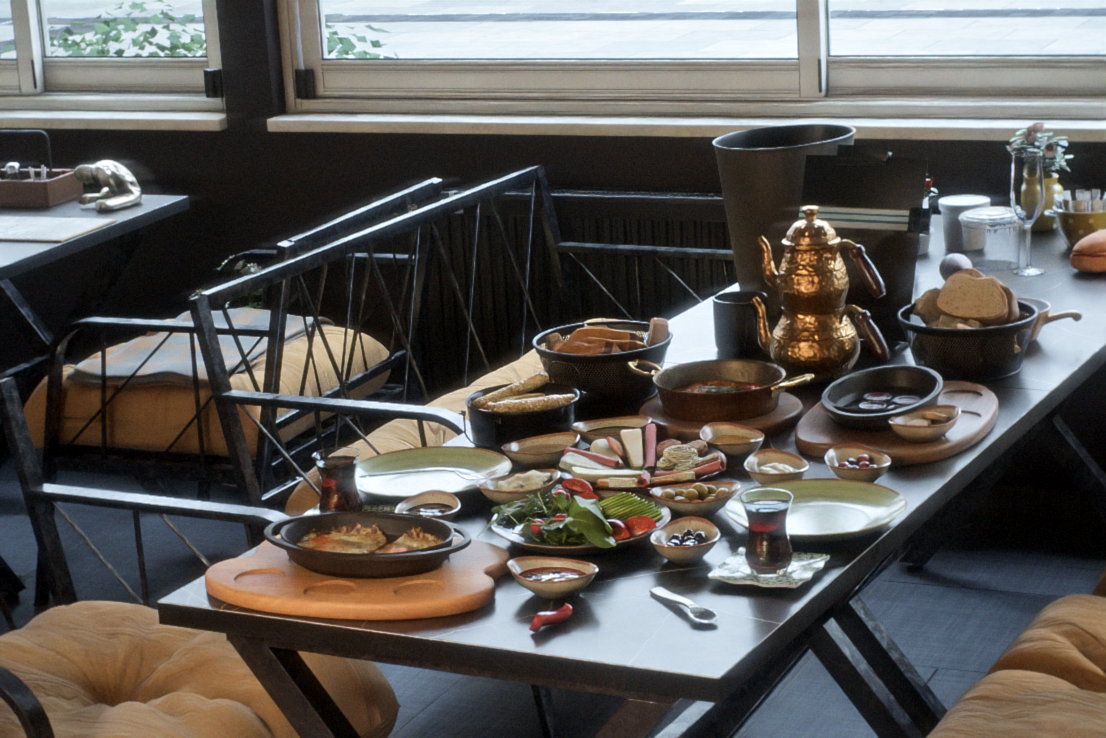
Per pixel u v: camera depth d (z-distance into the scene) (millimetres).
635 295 5561
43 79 6338
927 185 4468
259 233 6078
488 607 2957
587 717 4524
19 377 5771
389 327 5996
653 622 2875
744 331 4018
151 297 6255
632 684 2754
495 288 5707
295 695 3030
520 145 5730
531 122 5668
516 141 5732
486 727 4507
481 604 2954
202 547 5605
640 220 5516
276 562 3102
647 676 2742
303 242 4878
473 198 5231
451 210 5154
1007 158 5274
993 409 3568
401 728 4527
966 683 4571
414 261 5021
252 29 5941
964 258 4394
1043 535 5339
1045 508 5430
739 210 4216
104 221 5446
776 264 4224
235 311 5547
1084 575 5085
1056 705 3189
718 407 3578
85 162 6233
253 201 6062
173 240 6185
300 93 5979
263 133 6001
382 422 6072
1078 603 3529
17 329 5923
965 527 5416
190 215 6146
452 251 5728
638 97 5670
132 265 6254
